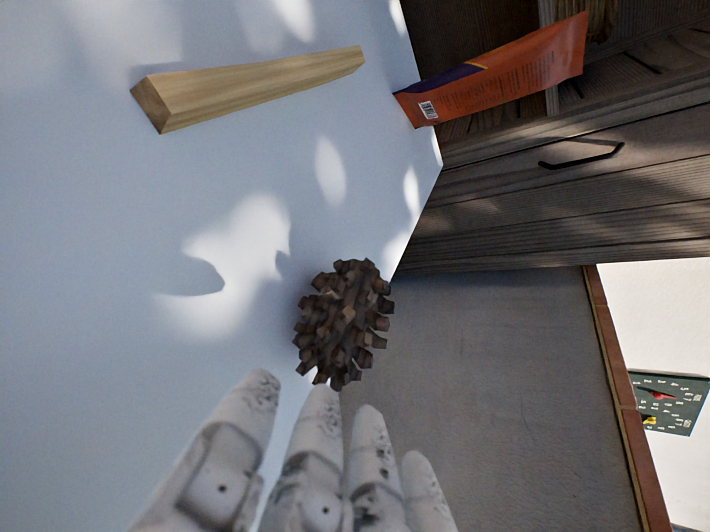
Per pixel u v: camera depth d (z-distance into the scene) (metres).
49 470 0.094
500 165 0.683
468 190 0.753
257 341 0.166
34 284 0.095
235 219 0.160
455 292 1.022
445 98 0.345
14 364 0.090
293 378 0.186
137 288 0.119
